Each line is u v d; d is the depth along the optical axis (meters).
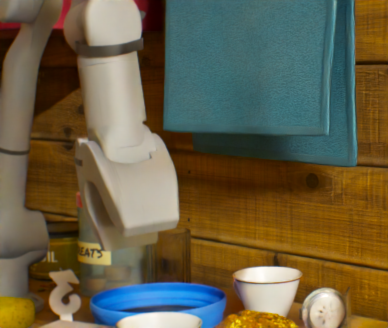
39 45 1.303
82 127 1.803
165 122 1.466
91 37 1.058
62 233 1.600
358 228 1.368
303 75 1.281
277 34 1.312
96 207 1.091
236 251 1.539
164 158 1.076
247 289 1.303
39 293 1.518
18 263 1.391
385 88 1.325
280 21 1.310
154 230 1.045
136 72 1.088
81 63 1.077
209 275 1.585
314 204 1.422
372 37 1.334
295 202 1.448
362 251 1.365
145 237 1.106
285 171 1.459
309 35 1.277
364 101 1.351
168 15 1.468
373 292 1.356
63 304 1.343
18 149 1.343
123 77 1.071
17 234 1.385
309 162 1.350
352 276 1.380
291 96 1.292
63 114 1.842
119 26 1.071
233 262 1.545
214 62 1.402
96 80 1.066
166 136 1.642
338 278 1.398
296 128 1.285
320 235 1.417
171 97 1.459
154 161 1.068
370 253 1.356
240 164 1.524
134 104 1.076
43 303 1.421
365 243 1.361
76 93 1.811
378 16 1.326
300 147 1.361
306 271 1.440
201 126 1.417
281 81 1.304
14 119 1.325
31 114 1.341
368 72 1.344
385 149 1.330
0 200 1.365
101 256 1.472
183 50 1.445
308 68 1.276
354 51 1.285
